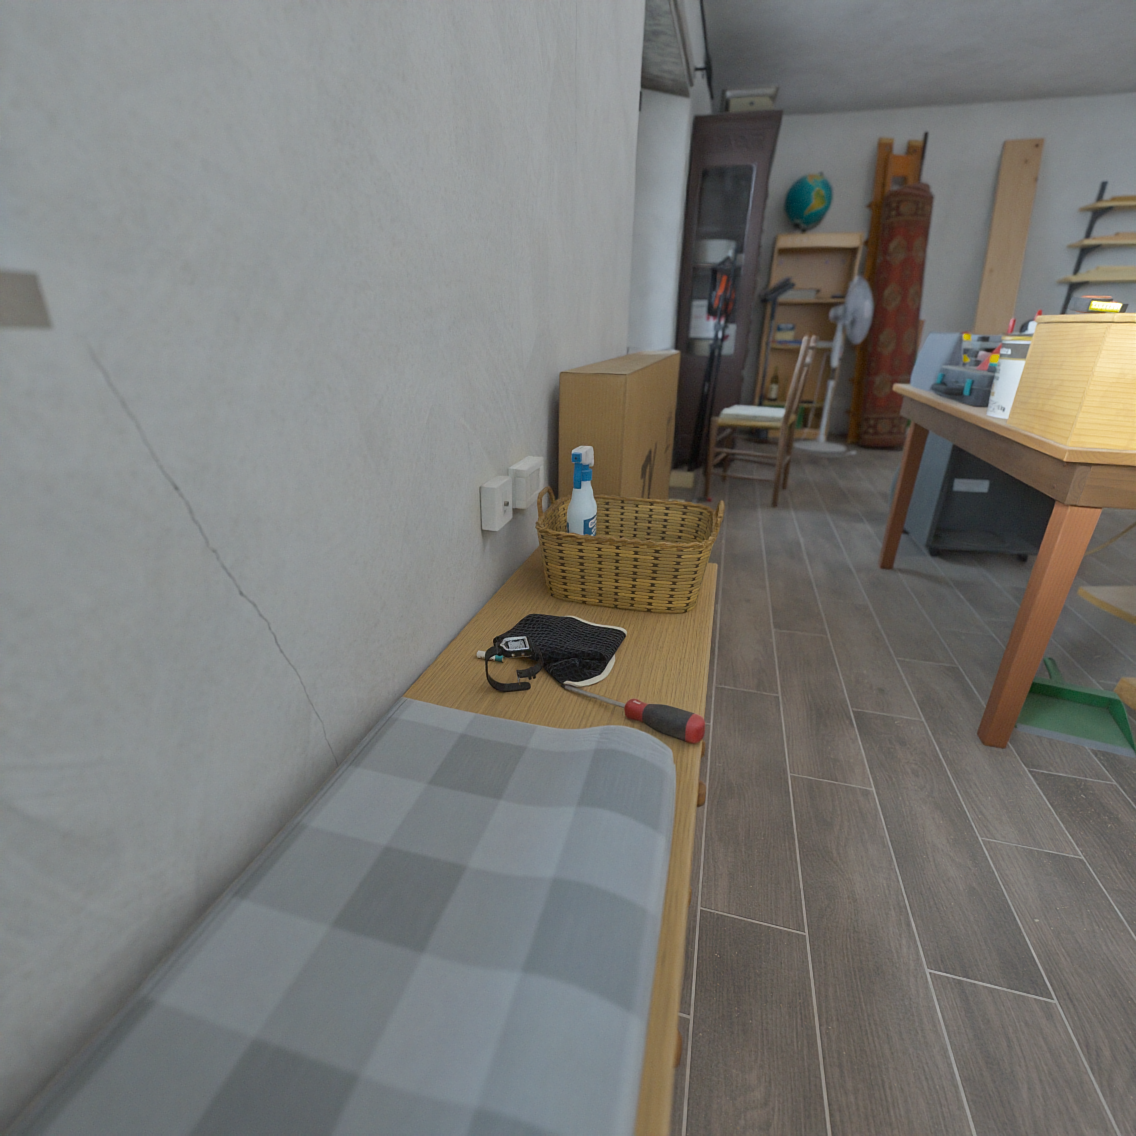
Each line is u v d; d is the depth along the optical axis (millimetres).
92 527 383
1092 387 1055
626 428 1315
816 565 2445
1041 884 1052
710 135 3387
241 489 500
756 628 1929
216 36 426
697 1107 745
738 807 1211
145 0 375
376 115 614
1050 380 1188
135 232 389
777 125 3357
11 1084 378
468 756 634
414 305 727
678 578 987
